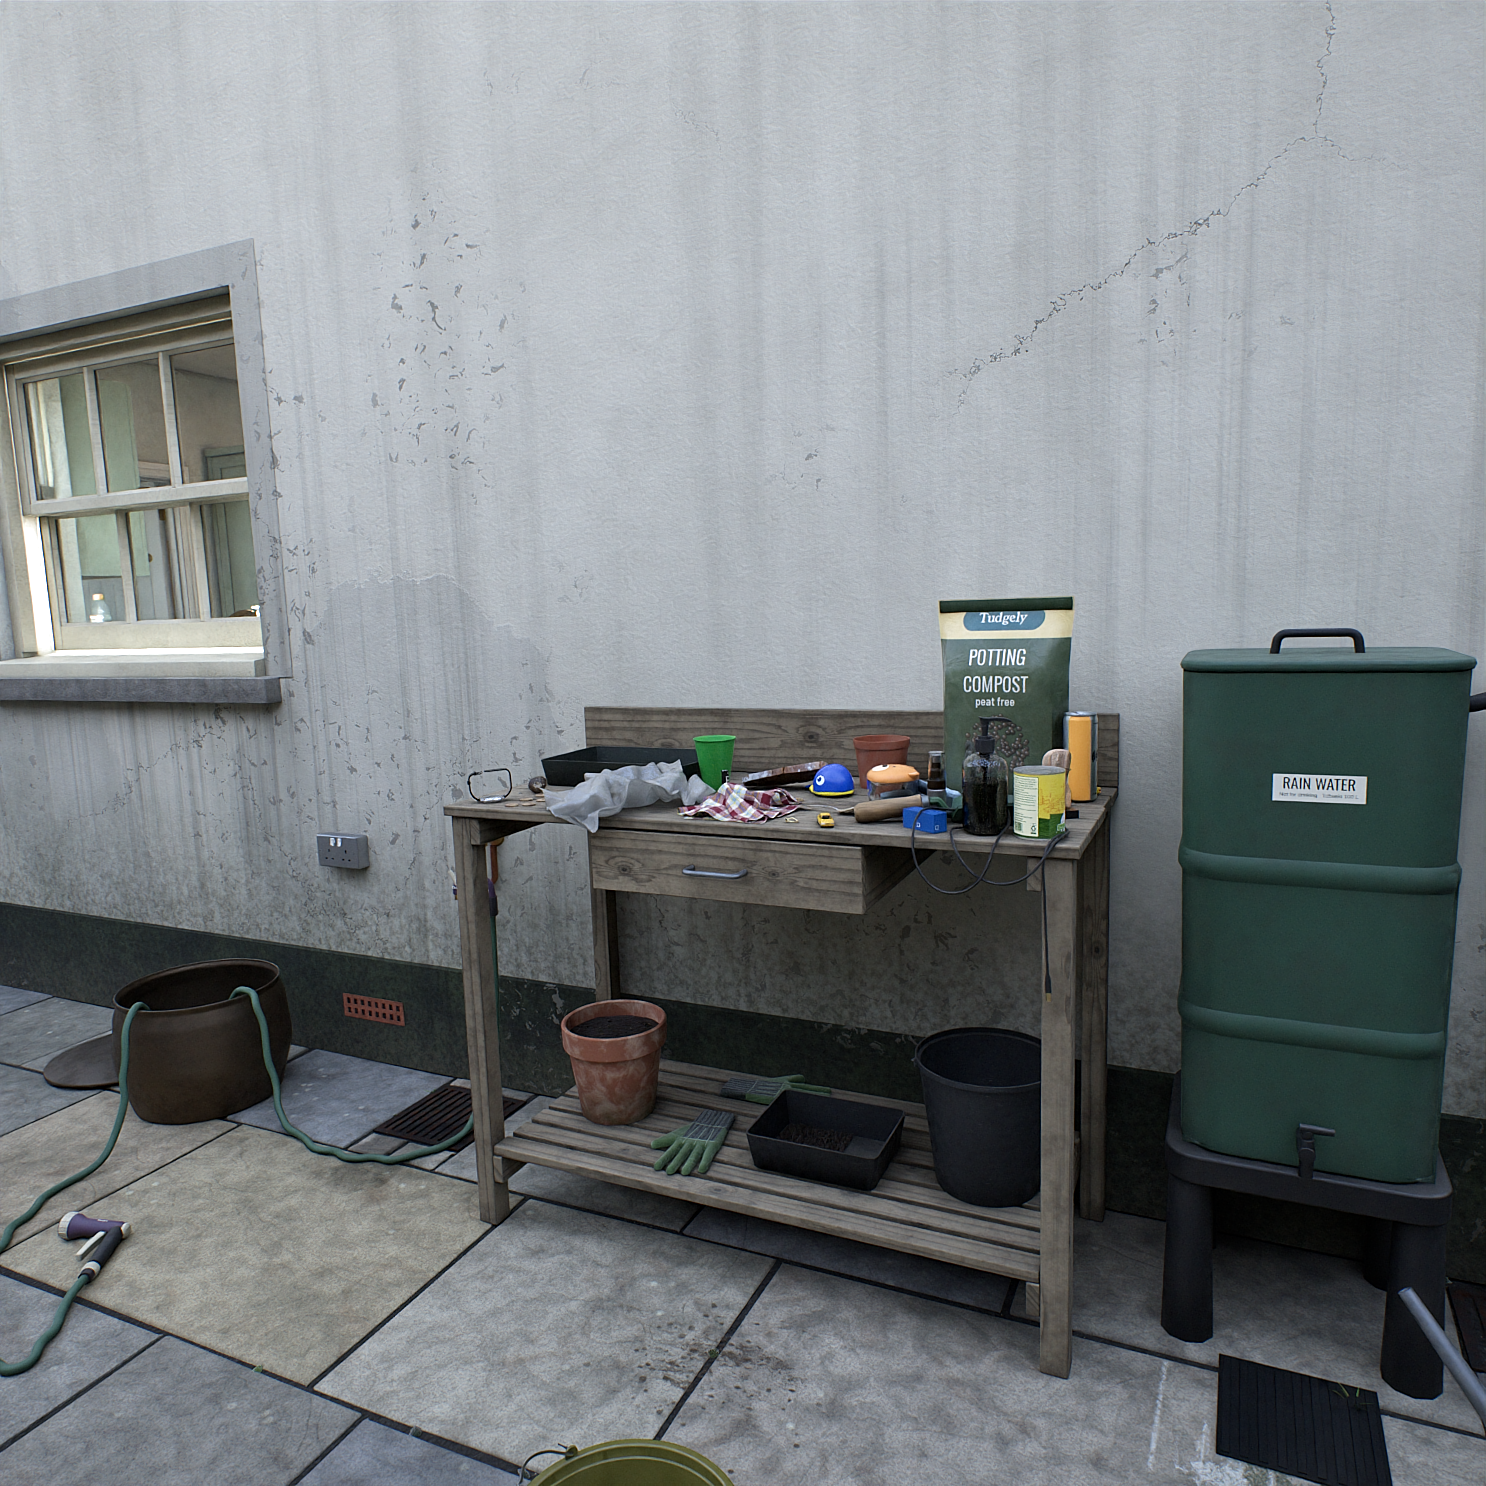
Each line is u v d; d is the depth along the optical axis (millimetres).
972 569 2071
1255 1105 1655
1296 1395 1613
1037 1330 1783
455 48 2404
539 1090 2711
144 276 2915
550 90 2318
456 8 2389
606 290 2326
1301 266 1772
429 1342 1804
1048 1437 1555
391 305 2578
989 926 2154
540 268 2388
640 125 2239
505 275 2430
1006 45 1918
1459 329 1693
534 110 2341
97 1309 1929
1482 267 1670
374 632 2742
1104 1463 1506
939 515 2084
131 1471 1551
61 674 3249
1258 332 1812
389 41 2477
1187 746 1654
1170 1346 1731
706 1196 1915
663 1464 1315
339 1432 1614
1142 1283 1893
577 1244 2068
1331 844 1555
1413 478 1746
